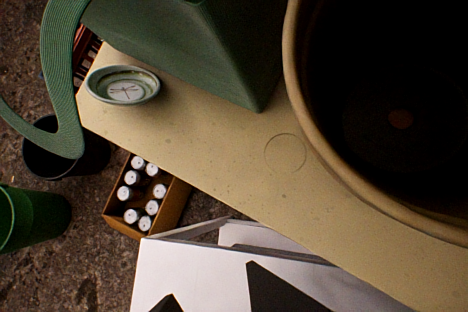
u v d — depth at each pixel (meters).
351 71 0.351
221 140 0.416
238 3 0.212
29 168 1.189
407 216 0.161
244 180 0.401
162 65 0.412
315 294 0.480
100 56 0.479
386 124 0.359
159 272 0.542
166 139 0.435
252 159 0.402
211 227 0.904
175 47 0.308
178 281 0.532
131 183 1.198
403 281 0.345
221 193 0.406
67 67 0.198
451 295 0.334
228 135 0.415
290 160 0.391
